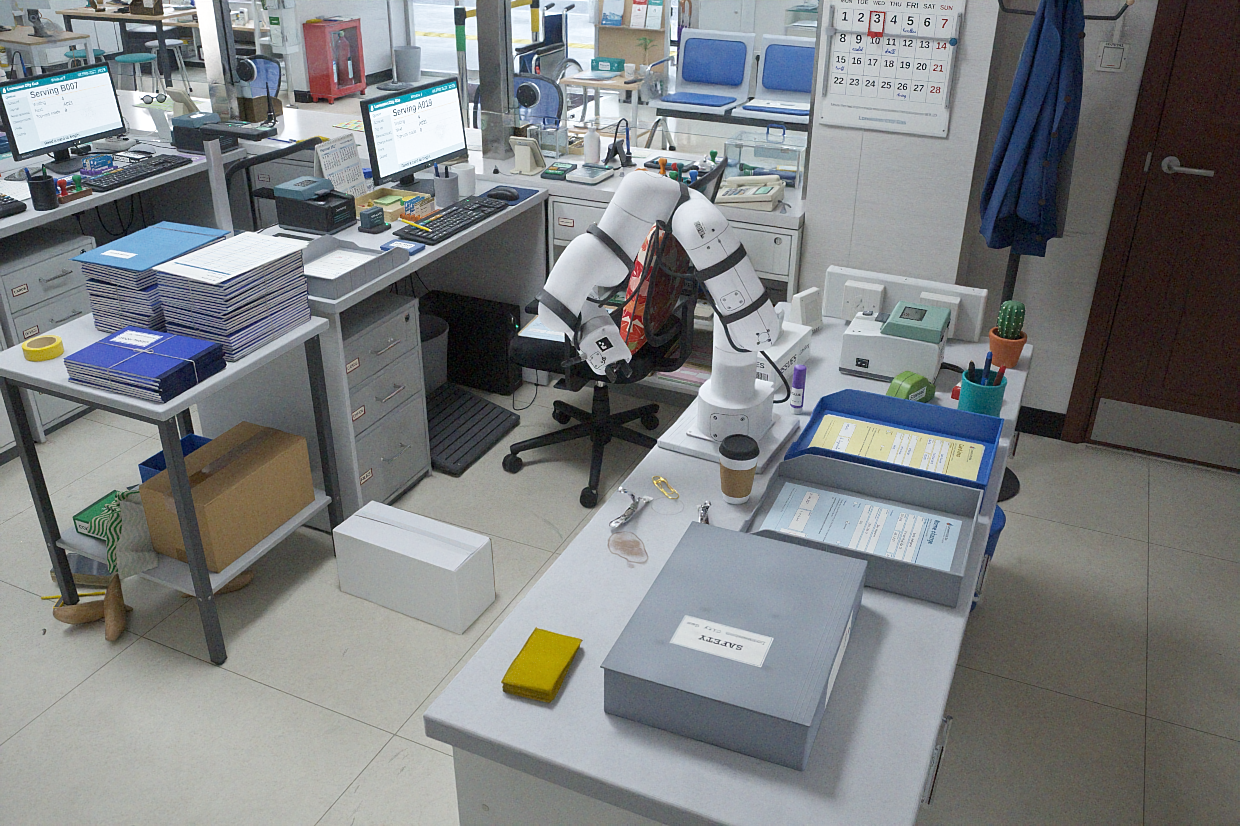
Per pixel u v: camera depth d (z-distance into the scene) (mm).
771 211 3387
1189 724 2454
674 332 3136
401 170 3490
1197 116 3088
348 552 2803
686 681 1266
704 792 1210
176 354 2364
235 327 2452
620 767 1242
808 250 3430
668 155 4017
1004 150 2819
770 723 1222
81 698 2502
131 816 2192
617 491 1669
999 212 2841
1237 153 3084
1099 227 3339
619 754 1261
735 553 1502
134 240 2640
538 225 3713
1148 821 2200
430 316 3881
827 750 1268
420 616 2776
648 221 1694
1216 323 3305
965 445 1921
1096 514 3259
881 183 3236
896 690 1361
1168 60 3045
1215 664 2641
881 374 2163
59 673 2578
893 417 1992
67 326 2647
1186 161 3152
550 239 3760
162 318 2565
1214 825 2188
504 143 3900
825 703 1308
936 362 2104
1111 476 3464
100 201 3582
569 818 1321
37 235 3665
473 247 3870
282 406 2975
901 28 3008
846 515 1715
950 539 1655
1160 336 3397
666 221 1714
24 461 2593
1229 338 3307
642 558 1617
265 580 2928
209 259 2495
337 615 2797
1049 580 2956
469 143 4143
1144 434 3556
